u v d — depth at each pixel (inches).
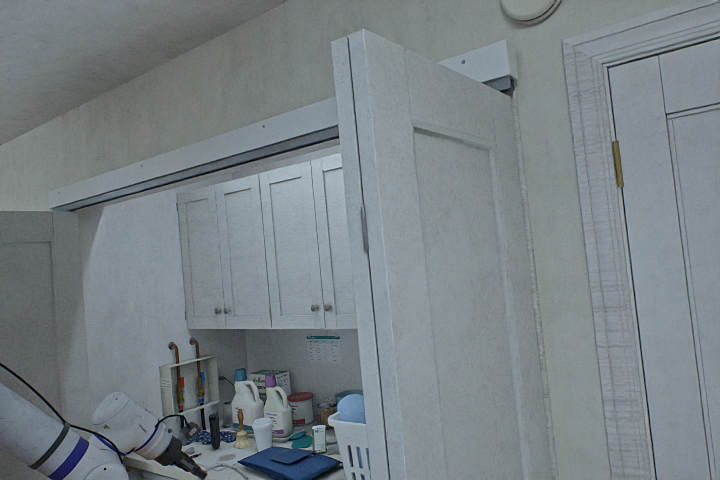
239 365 113.60
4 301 74.92
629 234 38.40
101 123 80.98
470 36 45.38
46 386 77.96
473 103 36.90
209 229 99.53
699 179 36.23
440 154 33.29
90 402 82.14
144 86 74.10
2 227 75.33
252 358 114.50
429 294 29.97
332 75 54.32
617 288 38.58
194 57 67.47
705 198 36.04
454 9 46.22
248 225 93.23
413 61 31.11
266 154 56.65
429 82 32.34
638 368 38.07
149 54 68.12
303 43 56.58
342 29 53.47
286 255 87.93
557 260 41.41
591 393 40.10
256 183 91.42
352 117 28.05
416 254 29.18
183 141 69.09
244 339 115.51
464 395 32.50
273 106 59.36
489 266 37.09
